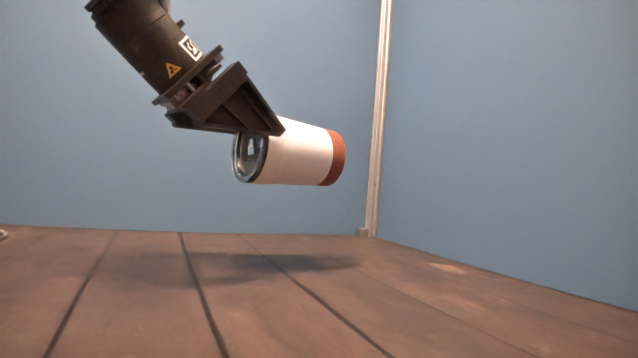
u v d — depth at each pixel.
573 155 0.427
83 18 0.594
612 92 0.385
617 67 0.380
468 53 0.602
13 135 0.553
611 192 0.381
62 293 0.288
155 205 0.647
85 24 0.595
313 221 0.772
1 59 0.542
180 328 0.252
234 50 0.702
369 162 0.826
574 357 0.238
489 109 0.555
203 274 0.398
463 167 0.595
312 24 0.767
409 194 0.717
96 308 0.267
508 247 0.503
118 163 0.622
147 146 0.641
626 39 0.370
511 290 0.423
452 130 0.625
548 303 0.372
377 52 0.833
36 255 0.392
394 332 0.278
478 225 0.557
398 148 0.763
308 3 0.763
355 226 0.813
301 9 0.757
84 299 0.282
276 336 0.255
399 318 0.309
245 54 0.711
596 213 0.395
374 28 0.830
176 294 0.323
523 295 0.402
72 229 0.579
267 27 0.728
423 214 0.675
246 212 0.714
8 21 0.544
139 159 0.636
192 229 0.673
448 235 0.613
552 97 0.458
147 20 0.325
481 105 0.570
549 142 0.458
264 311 0.302
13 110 0.553
